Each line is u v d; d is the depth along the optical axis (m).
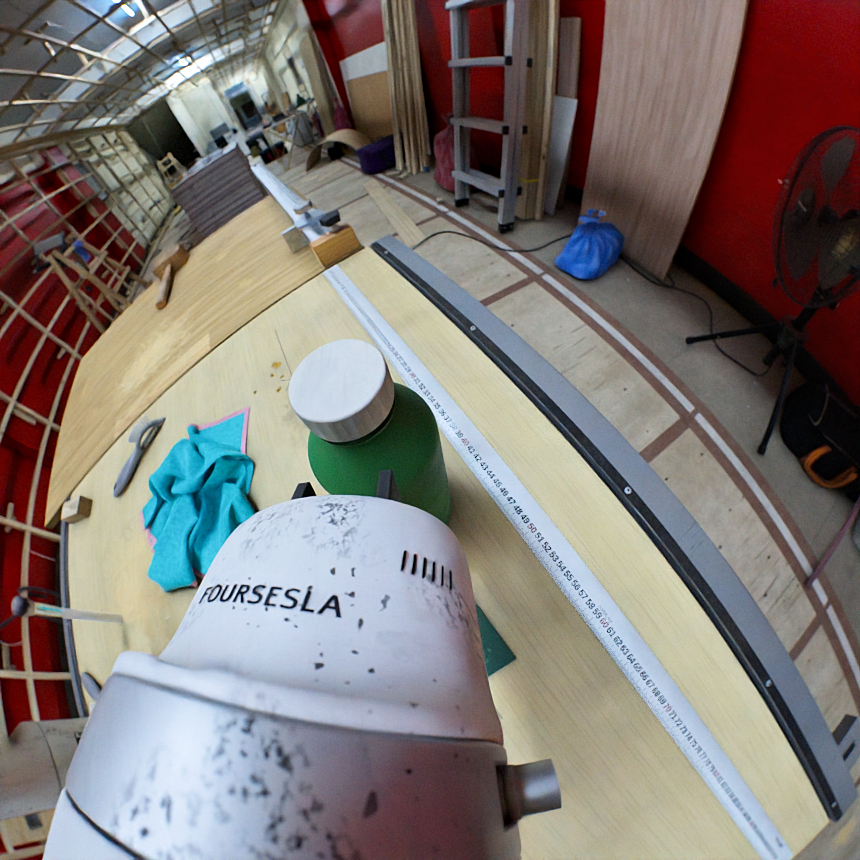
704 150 0.680
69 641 0.267
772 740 0.099
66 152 1.879
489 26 0.904
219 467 0.306
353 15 1.659
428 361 0.351
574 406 0.286
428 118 2.259
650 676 0.171
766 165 0.559
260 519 0.070
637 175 1.006
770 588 0.606
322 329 0.418
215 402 0.408
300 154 3.981
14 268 1.258
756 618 0.159
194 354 0.485
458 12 0.779
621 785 0.130
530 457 0.278
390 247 0.473
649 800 0.114
